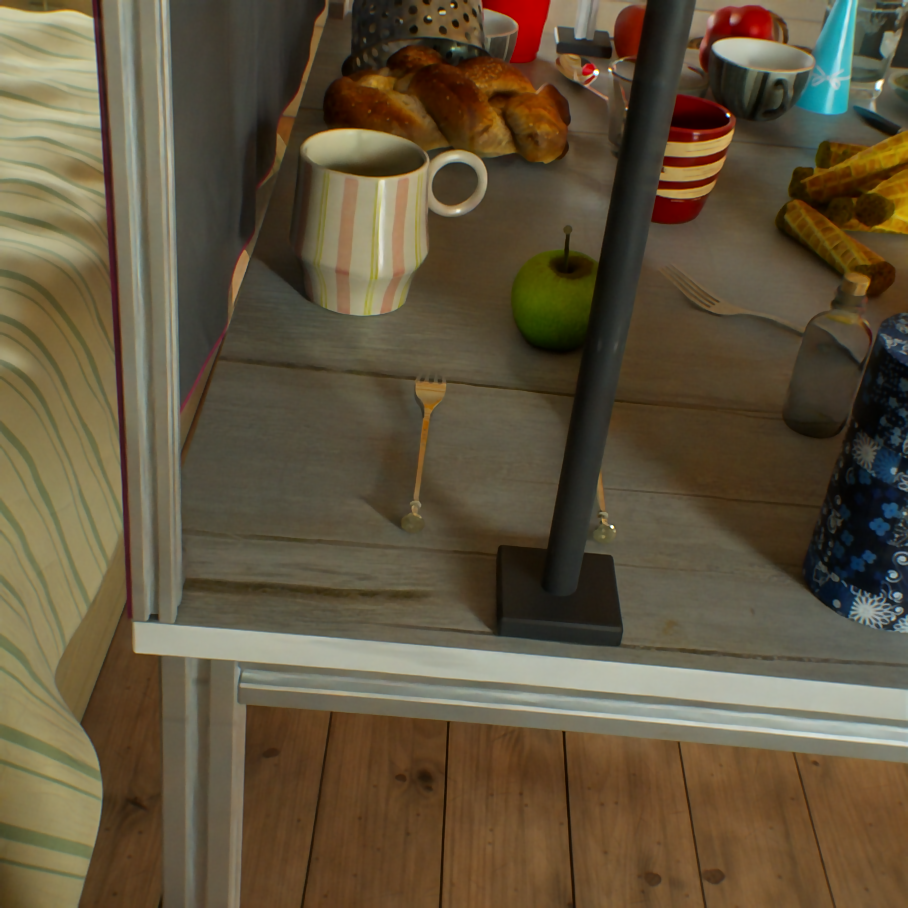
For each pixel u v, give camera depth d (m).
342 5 1.433
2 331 1.305
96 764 1.192
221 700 0.662
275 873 1.486
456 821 1.572
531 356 0.874
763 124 1.308
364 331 0.878
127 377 0.547
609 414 0.596
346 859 1.511
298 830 1.538
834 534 0.672
